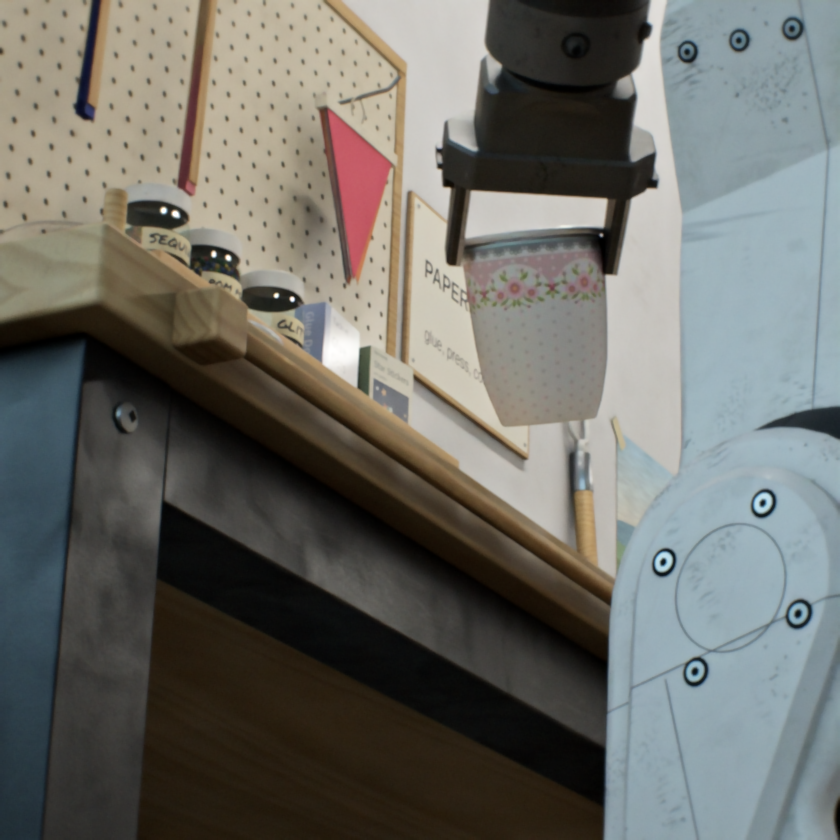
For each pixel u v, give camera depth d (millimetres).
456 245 1432
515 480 2819
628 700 789
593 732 1313
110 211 1070
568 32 1323
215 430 1019
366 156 2462
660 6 3490
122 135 2145
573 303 1429
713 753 749
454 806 1688
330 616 1111
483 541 1180
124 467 953
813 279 843
